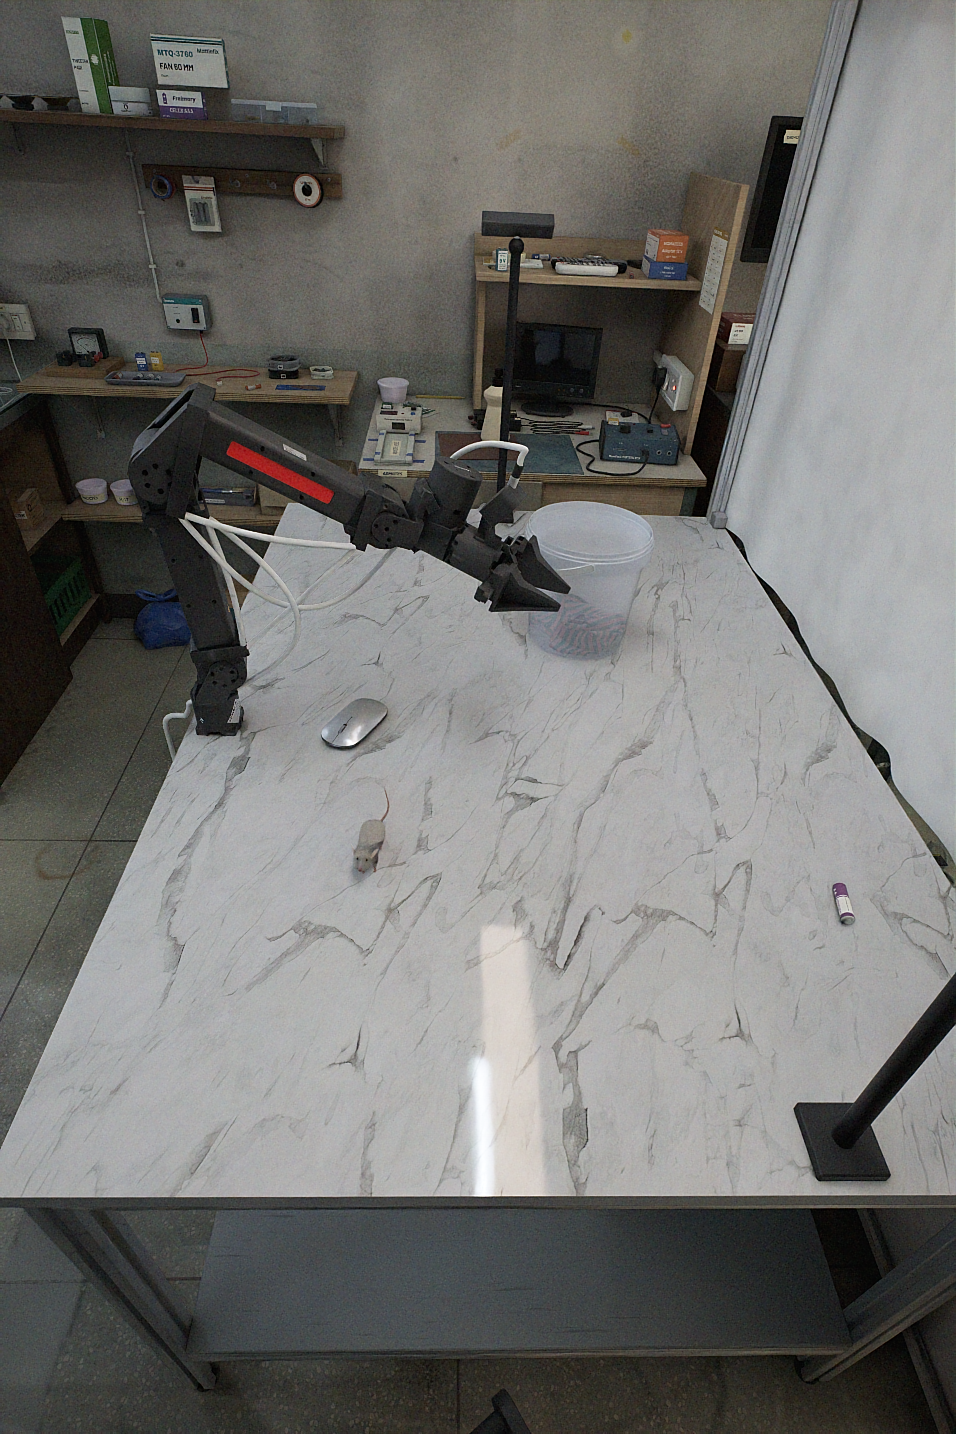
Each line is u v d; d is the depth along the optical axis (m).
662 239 1.765
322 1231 1.051
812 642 1.257
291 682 1.135
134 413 2.243
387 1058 0.692
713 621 1.328
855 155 1.166
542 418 2.105
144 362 2.071
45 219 1.937
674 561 1.504
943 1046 0.725
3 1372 1.094
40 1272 1.189
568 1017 0.731
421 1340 0.962
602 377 2.216
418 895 0.837
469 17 1.719
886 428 1.059
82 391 1.955
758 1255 1.051
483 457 1.834
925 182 0.995
